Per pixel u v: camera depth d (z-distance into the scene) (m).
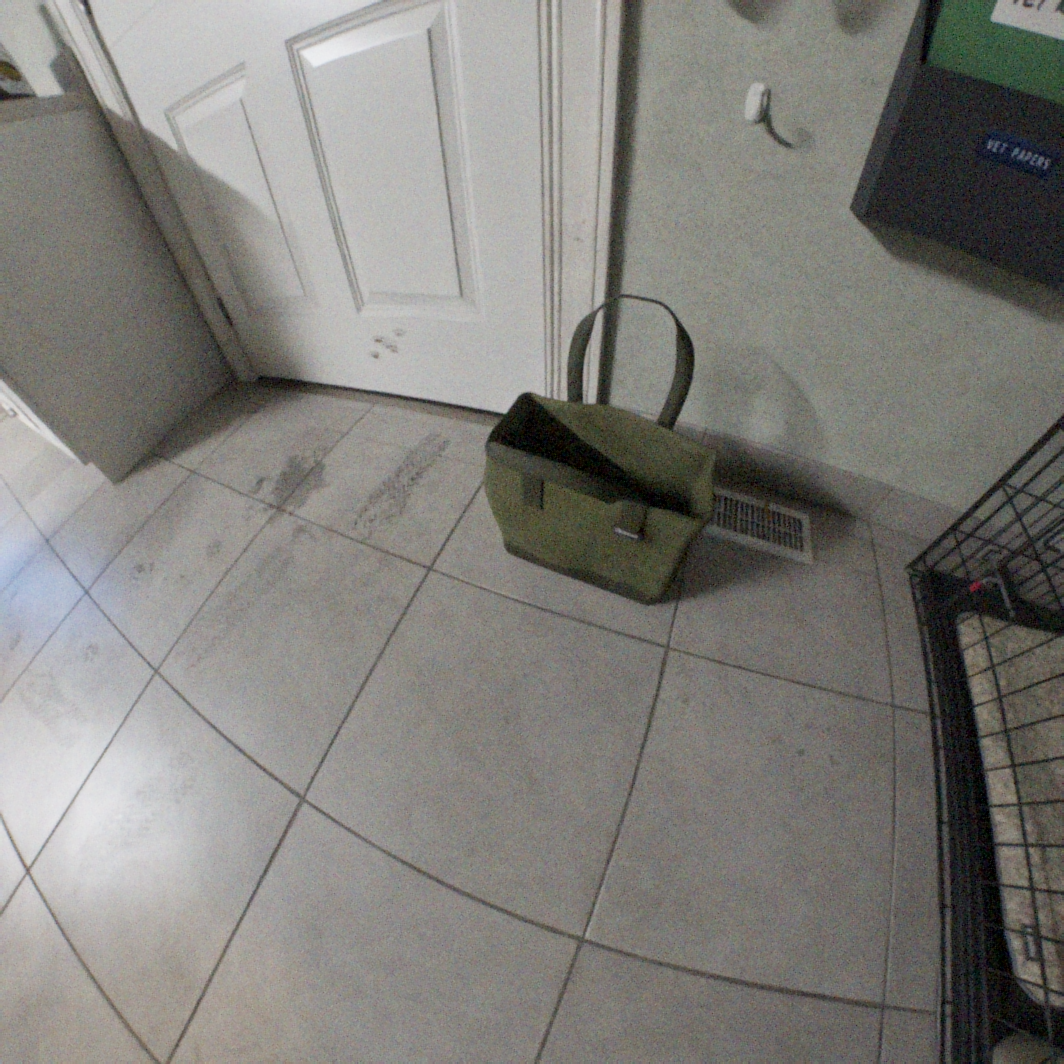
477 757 0.467
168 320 0.849
